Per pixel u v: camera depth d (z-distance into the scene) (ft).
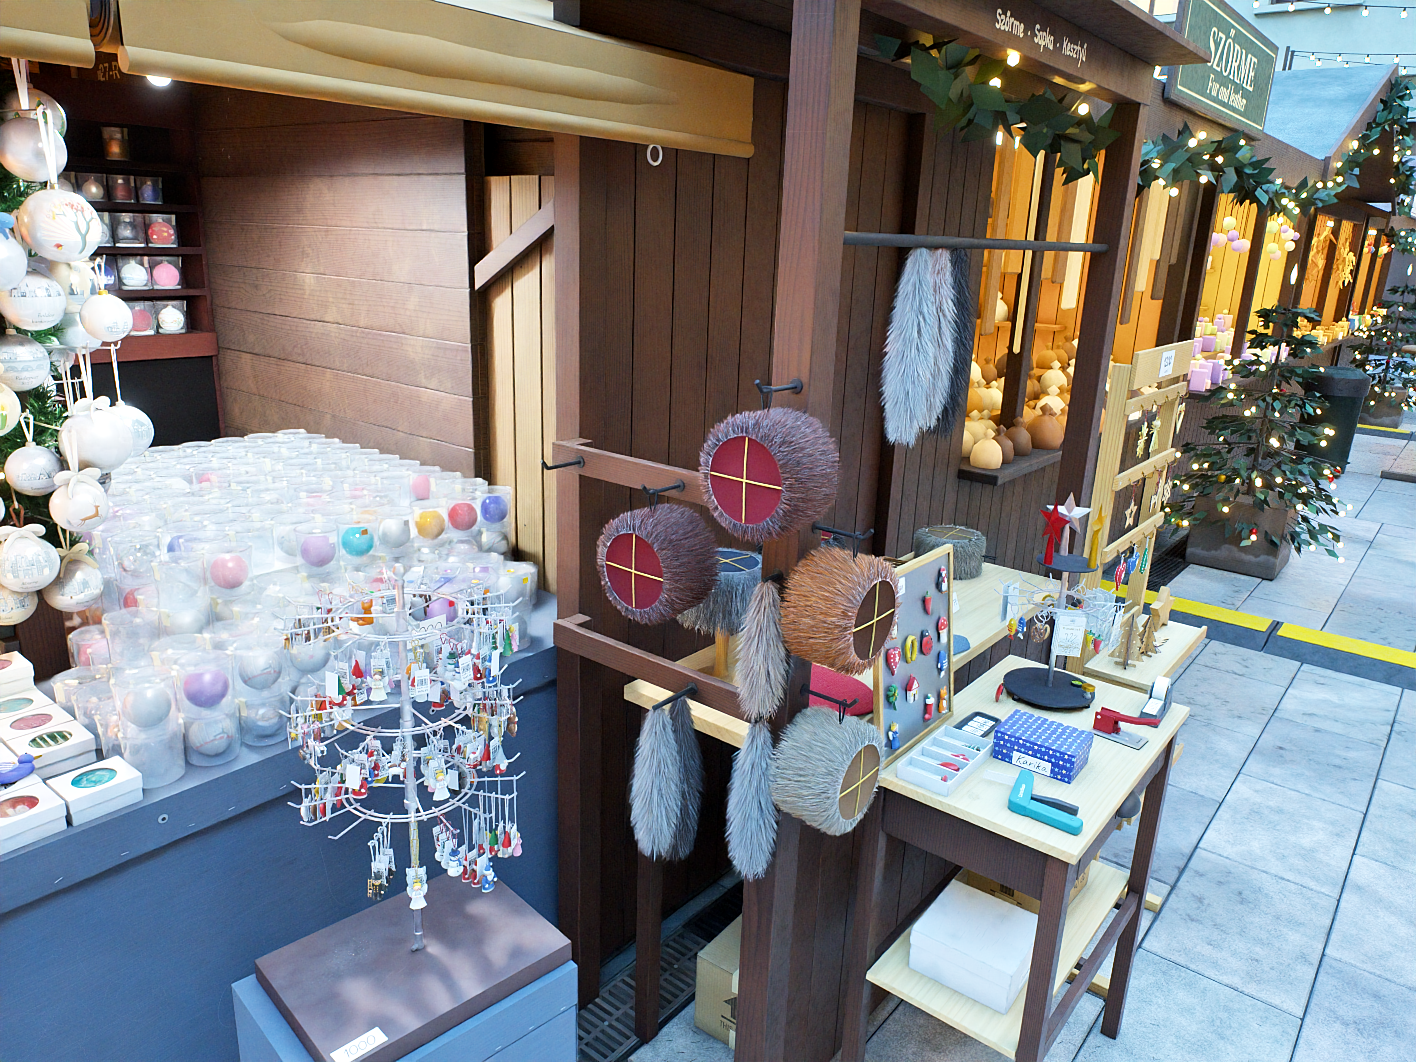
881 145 8.743
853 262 8.785
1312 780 11.488
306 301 9.576
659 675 6.014
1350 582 18.556
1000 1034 5.836
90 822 4.852
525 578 6.881
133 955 5.179
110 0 3.359
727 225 7.320
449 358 8.350
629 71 5.215
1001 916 6.411
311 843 5.888
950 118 6.212
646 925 7.115
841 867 6.597
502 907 5.848
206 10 3.569
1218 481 19.022
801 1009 6.571
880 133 8.690
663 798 5.715
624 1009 7.724
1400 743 12.449
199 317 10.868
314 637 4.996
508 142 8.009
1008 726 6.105
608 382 6.687
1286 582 18.416
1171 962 8.466
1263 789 11.260
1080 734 6.040
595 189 6.040
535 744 7.230
